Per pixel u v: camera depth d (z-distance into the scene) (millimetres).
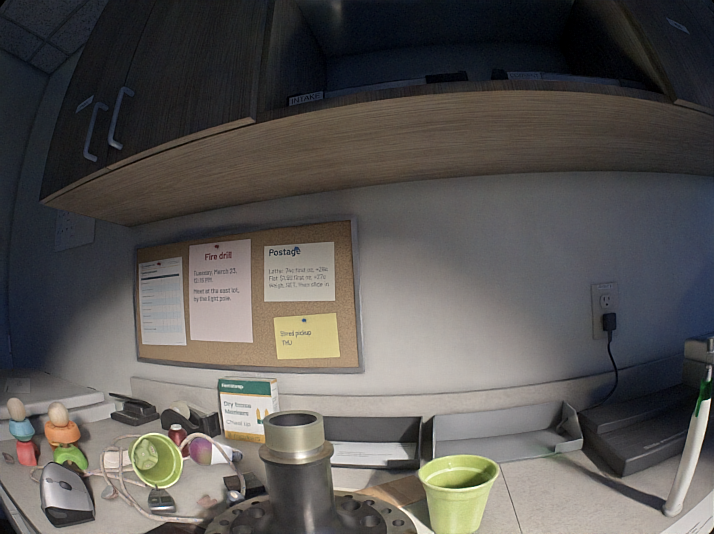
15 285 1098
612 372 582
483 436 622
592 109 396
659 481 265
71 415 627
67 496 251
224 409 695
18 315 1072
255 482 468
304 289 746
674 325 566
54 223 1019
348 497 348
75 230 965
